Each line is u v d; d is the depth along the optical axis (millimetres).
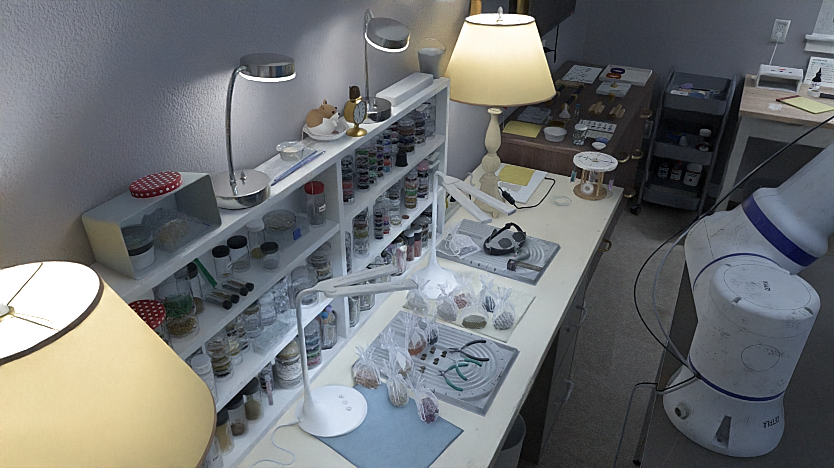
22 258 889
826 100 3150
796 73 3226
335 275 1502
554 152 2502
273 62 1082
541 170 2563
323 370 1517
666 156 3474
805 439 1121
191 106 1105
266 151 1323
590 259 1968
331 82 1479
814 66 3349
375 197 1548
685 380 1108
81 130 924
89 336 667
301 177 1237
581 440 2283
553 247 1990
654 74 3293
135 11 958
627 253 3349
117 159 992
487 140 2056
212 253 1194
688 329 1377
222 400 1182
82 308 850
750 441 1073
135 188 969
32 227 891
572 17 3415
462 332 1620
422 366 1505
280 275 1256
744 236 1141
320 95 1451
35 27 828
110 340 690
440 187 1934
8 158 837
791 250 1103
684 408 1119
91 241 950
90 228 934
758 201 1138
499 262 1897
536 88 1852
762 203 1128
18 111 834
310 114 1369
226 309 1148
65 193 925
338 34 1458
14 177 850
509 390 1466
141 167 1039
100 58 924
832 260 1616
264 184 1148
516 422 2076
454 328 1633
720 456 1088
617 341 2746
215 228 1066
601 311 2924
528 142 2522
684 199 3537
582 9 3579
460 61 1876
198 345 1082
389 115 1504
